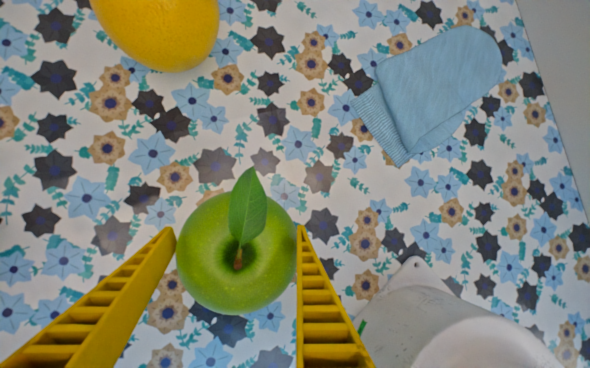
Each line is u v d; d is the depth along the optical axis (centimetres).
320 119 23.7
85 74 20.6
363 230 23.6
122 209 20.3
